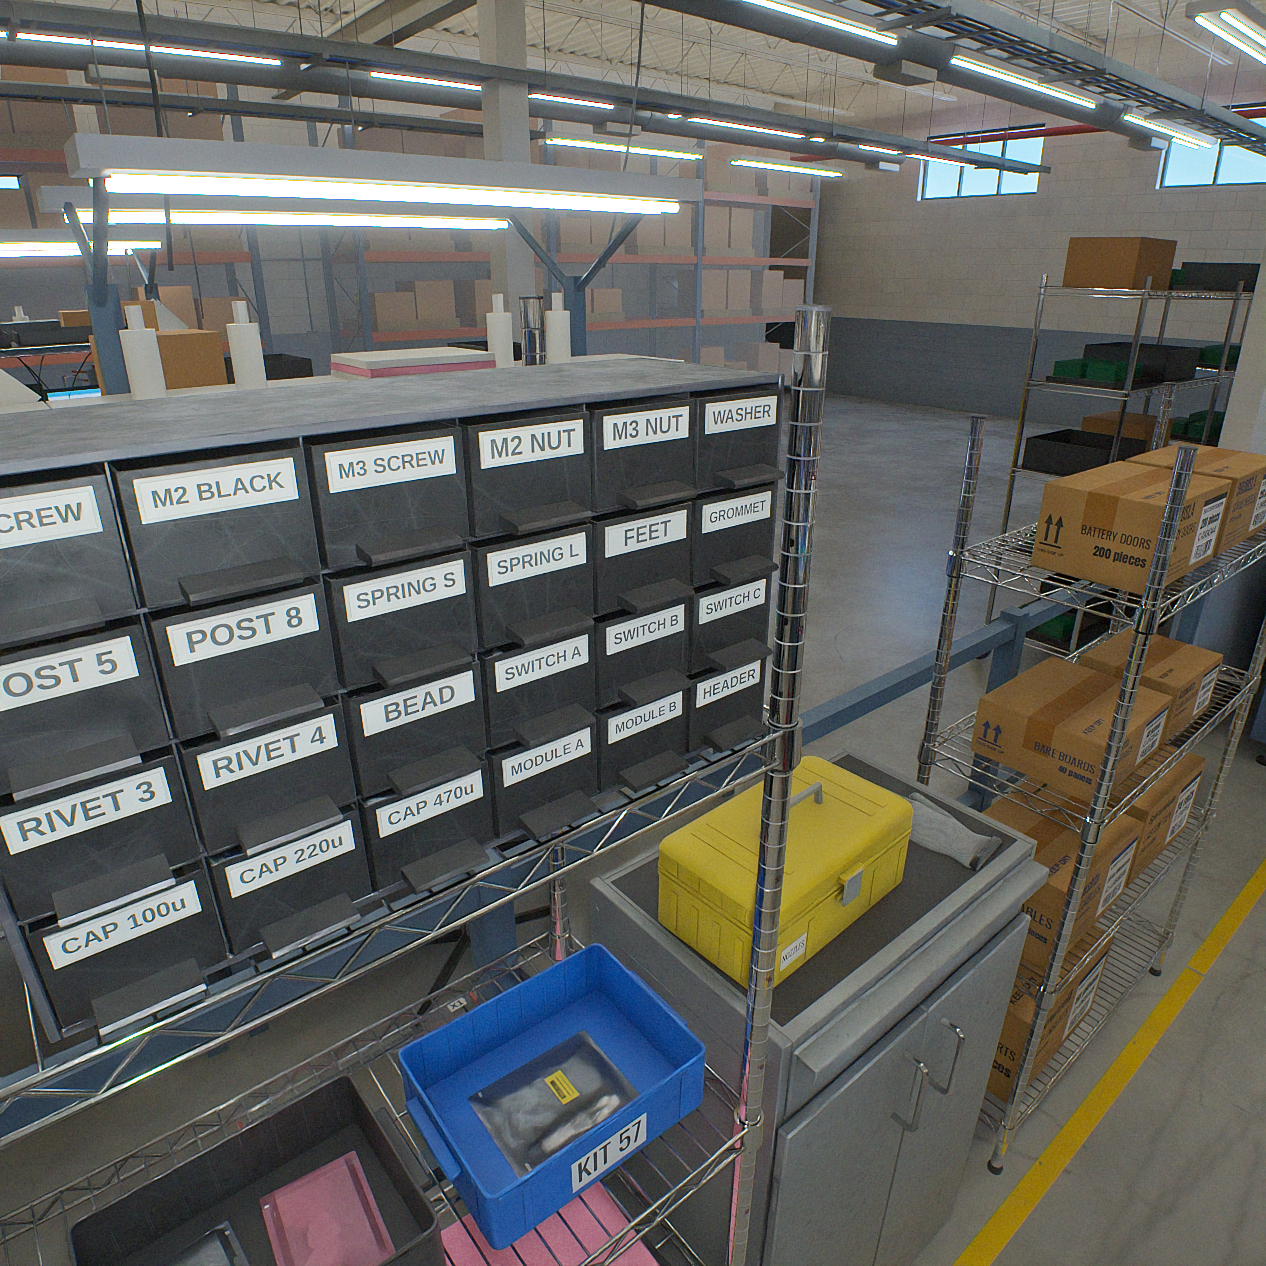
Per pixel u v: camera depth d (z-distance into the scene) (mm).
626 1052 982
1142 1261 1594
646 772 613
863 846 1079
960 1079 1361
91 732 375
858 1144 1145
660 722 622
